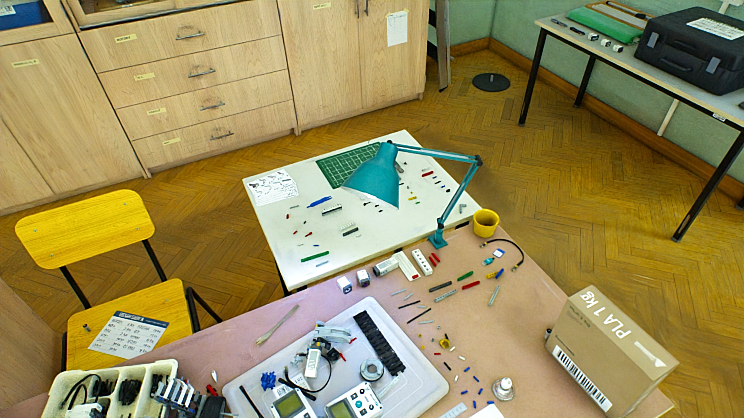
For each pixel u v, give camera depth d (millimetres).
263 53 2577
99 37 2168
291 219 1444
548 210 2454
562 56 3273
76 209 1379
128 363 1093
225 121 2737
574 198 2519
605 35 2407
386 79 3072
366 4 2626
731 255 2188
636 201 2486
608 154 2804
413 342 1112
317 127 3127
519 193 2563
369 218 1437
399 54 2992
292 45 2624
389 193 1024
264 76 2667
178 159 2756
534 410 983
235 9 2362
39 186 2485
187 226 2447
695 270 2128
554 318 1150
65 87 2238
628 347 861
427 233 1386
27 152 2348
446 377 1044
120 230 1466
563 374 1041
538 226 2368
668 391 1713
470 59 3828
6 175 2373
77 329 1477
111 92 2347
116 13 2173
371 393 967
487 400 1002
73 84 2245
